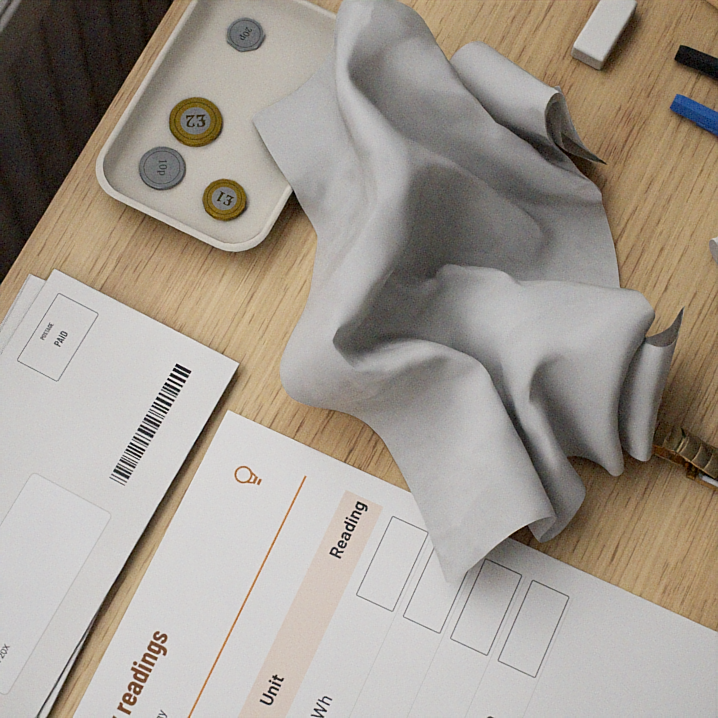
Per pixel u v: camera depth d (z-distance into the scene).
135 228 0.934
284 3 0.964
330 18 0.957
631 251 0.933
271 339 0.915
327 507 0.885
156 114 0.950
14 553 0.870
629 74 0.967
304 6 0.960
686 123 0.958
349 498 0.887
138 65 0.966
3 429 0.891
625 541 0.882
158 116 0.951
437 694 0.856
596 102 0.962
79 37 1.087
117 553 0.871
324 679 0.857
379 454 0.896
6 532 0.874
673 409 0.905
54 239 0.932
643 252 0.933
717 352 0.916
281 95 0.956
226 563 0.875
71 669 0.859
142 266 0.927
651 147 0.953
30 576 0.867
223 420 0.899
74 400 0.896
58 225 0.934
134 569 0.875
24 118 1.062
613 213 0.940
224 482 0.889
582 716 0.853
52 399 0.896
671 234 0.937
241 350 0.913
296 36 0.968
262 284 0.925
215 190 0.935
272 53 0.965
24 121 1.064
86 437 0.890
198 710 0.852
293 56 0.964
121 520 0.876
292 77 0.960
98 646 0.862
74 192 0.941
